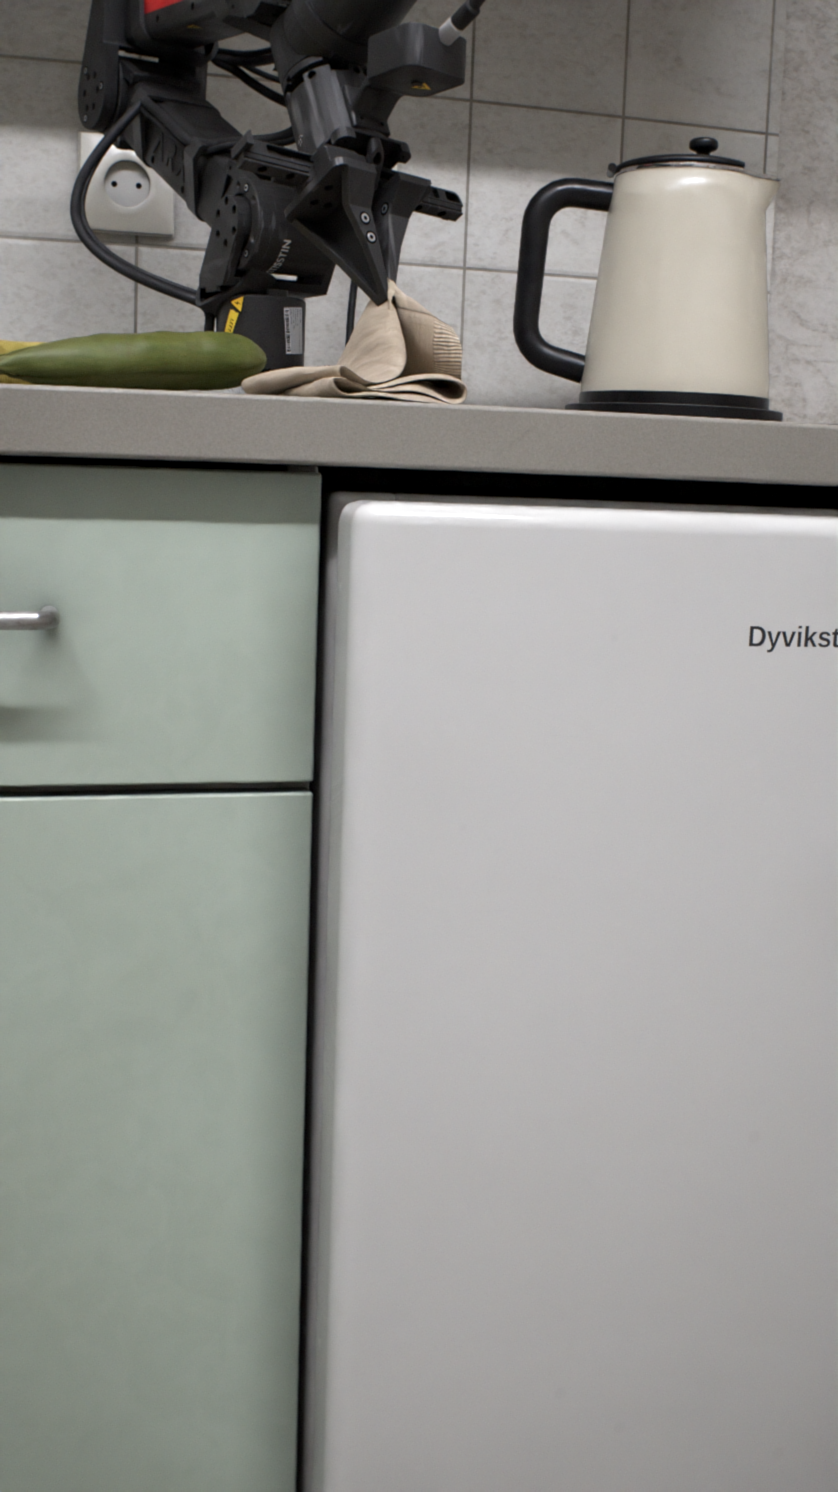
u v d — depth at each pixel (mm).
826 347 1566
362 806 850
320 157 930
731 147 1495
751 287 1250
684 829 904
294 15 954
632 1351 957
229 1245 932
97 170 1334
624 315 1251
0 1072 877
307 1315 968
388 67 902
